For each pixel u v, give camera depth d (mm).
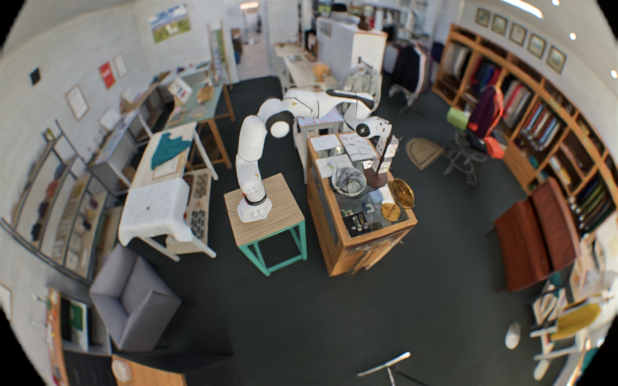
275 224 1127
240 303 1538
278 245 1941
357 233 1025
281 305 1552
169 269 1666
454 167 2651
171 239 1615
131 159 2785
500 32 2149
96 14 1009
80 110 1350
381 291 1615
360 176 1205
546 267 768
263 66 5267
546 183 999
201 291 1568
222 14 3111
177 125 1866
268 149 2852
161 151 1499
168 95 4113
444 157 2791
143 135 2929
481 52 2531
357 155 1421
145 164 1455
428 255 1809
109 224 1765
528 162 2150
